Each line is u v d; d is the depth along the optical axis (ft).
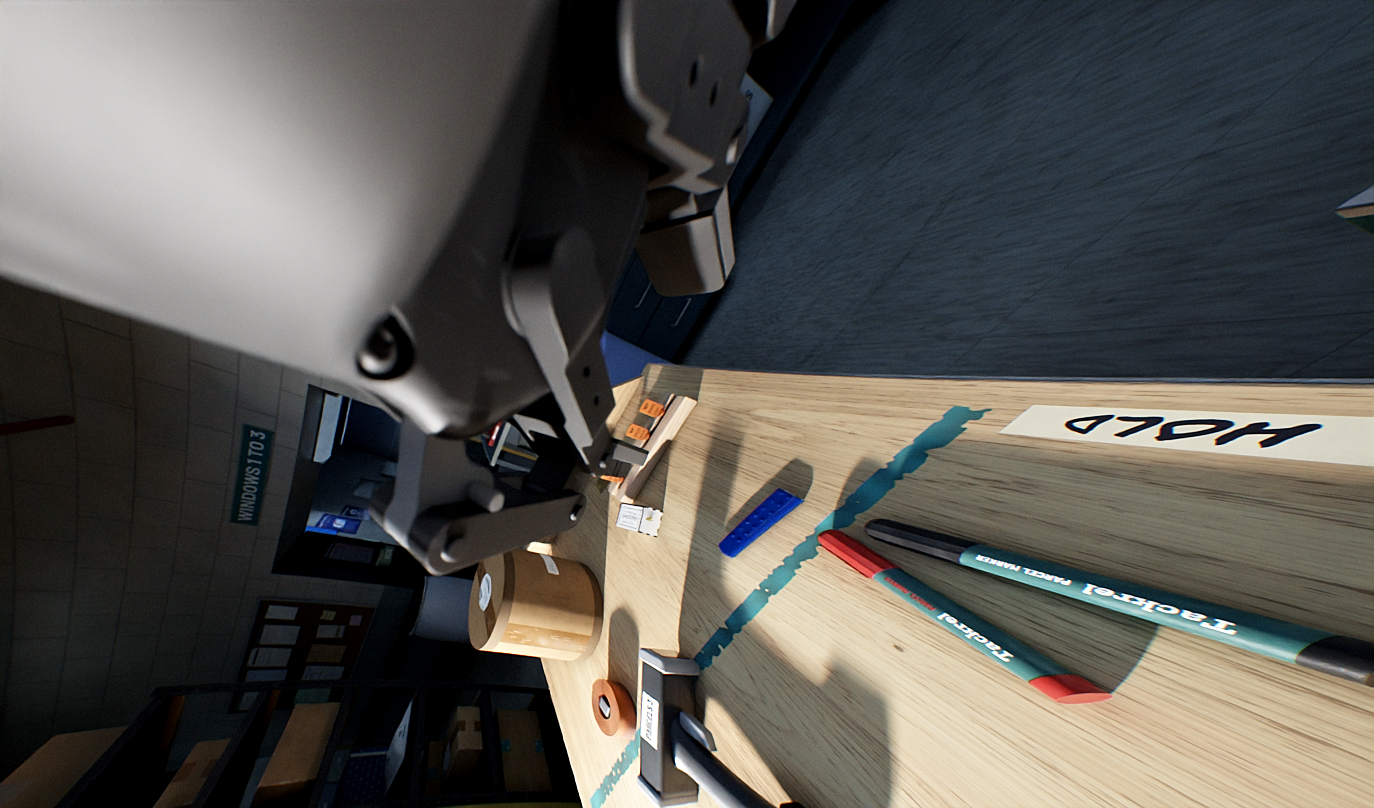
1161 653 0.873
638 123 0.170
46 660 8.627
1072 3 3.768
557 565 2.301
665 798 1.393
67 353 6.337
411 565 10.737
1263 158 2.778
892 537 1.119
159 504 7.554
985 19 4.249
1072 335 2.957
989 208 3.568
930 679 1.056
